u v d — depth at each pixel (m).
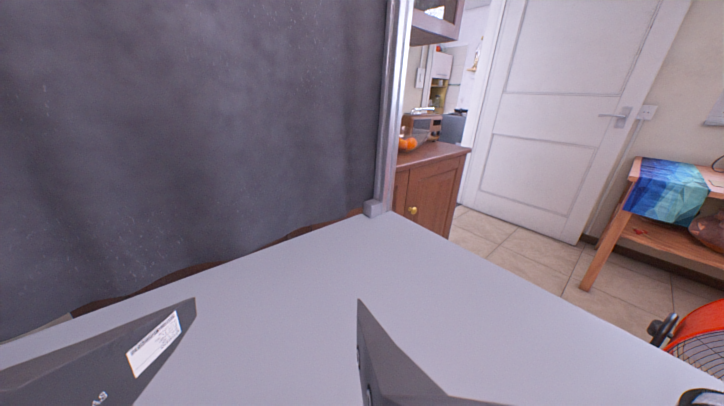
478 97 2.243
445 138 3.127
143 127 0.337
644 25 1.438
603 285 1.535
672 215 1.133
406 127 1.223
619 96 1.571
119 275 0.366
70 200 0.311
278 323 0.344
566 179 1.878
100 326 0.329
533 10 1.791
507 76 2.001
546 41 1.778
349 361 0.299
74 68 0.283
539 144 1.953
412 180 1.017
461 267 0.471
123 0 0.286
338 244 0.526
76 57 0.282
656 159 1.581
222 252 0.455
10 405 0.057
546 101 1.849
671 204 1.127
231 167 0.417
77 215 0.319
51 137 0.283
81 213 0.320
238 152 0.422
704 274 1.565
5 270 0.291
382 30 0.530
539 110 1.893
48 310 0.329
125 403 0.083
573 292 1.469
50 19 0.261
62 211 0.312
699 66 1.415
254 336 0.324
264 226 0.502
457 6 1.102
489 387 0.278
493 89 2.095
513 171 2.139
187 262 0.440
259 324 0.341
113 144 0.326
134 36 0.300
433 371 0.292
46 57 0.265
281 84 0.448
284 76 0.446
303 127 0.501
